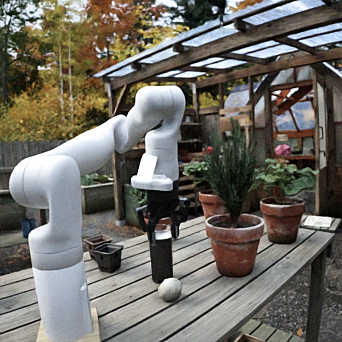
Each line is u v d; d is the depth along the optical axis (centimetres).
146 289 66.2
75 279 45.9
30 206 45.1
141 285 68.4
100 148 62.0
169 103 55.4
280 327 159.0
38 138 851.4
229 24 235.7
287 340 107.4
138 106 55.4
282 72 415.0
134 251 92.3
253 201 450.6
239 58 357.6
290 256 79.9
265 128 444.2
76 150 57.8
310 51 342.8
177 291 59.2
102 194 515.8
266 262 77.3
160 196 60.8
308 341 98.6
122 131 82.0
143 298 62.0
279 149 87.6
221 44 248.9
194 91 520.5
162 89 55.5
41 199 43.1
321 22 182.2
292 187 84.7
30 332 48.8
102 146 62.7
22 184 42.8
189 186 441.3
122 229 394.7
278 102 506.6
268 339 109.6
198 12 1905.5
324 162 358.0
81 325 46.5
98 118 1783.7
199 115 526.3
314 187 89.3
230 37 240.9
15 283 69.5
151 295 63.2
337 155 368.4
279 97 504.0
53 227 42.6
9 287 67.1
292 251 83.6
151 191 61.3
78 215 47.9
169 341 46.6
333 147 368.7
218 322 51.4
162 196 60.8
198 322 51.8
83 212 498.9
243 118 447.5
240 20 223.9
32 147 651.9
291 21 198.6
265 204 90.6
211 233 69.6
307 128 697.5
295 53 392.8
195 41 289.0
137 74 344.5
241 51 362.4
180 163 429.3
